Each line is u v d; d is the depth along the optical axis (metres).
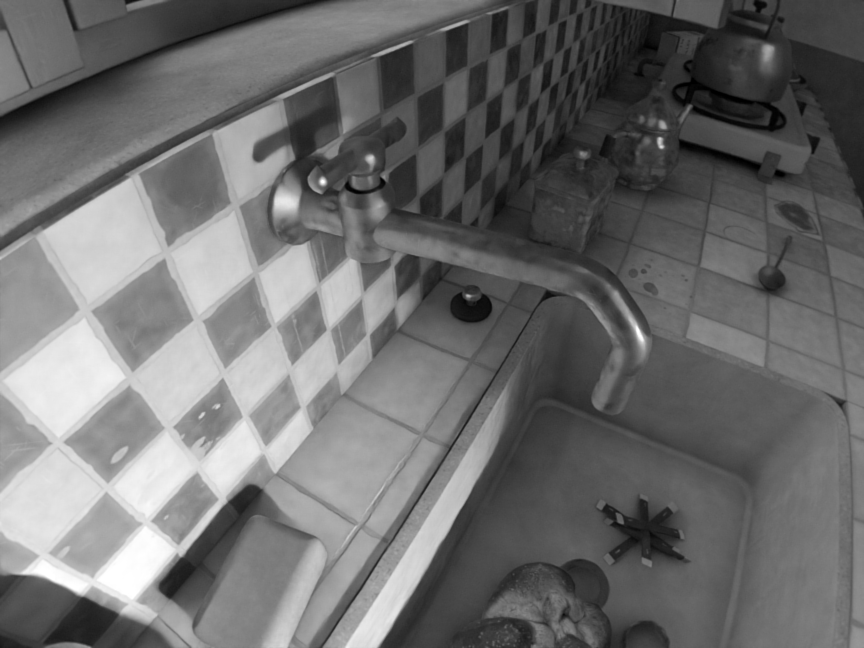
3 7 0.226
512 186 0.699
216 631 0.274
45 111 0.269
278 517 0.371
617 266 0.599
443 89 0.416
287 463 0.407
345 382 0.455
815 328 0.517
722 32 0.752
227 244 0.265
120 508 0.251
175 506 0.295
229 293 0.280
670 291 0.565
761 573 0.430
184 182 0.223
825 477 0.398
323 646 0.300
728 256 0.618
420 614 0.461
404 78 0.357
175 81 0.285
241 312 0.296
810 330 0.515
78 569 0.232
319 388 0.416
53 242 0.173
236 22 0.420
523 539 0.520
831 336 0.507
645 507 0.529
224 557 0.345
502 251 0.239
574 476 0.575
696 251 0.625
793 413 0.469
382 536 0.361
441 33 0.377
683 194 0.738
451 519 0.447
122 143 0.213
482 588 0.481
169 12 0.356
